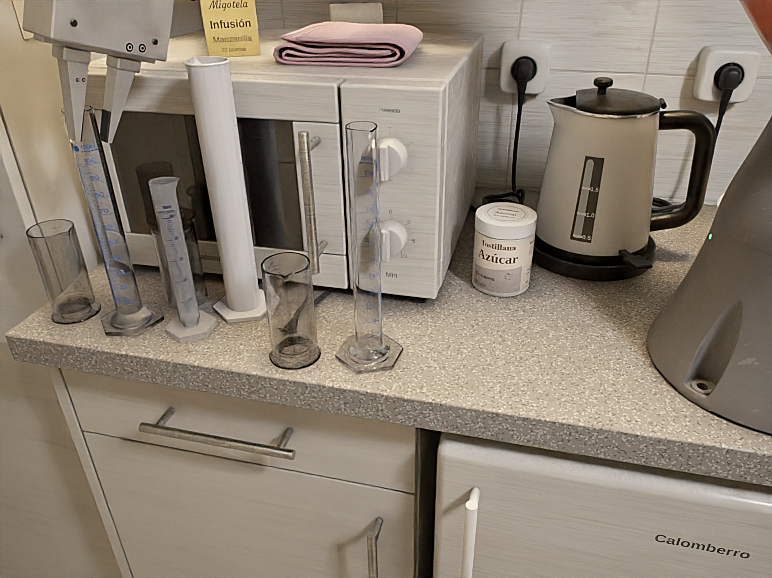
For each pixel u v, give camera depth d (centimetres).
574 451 61.0
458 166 81.7
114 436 85.2
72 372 80.3
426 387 64.2
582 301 78.3
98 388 80.6
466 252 90.4
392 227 70.9
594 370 66.3
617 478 62.0
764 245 54.7
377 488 76.8
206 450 81.3
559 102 82.5
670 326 65.4
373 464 74.8
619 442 59.1
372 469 75.3
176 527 91.9
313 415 73.2
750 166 58.6
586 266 81.6
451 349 69.9
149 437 83.0
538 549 69.1
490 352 69.3
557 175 81.5
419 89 64.2
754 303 56.4
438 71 69.8
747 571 63.1
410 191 70.0
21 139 75.6
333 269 77.8
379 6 88.8
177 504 88.9
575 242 82.0
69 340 72.5
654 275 83.8
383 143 65.9
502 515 67.9
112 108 63.5
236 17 77.1
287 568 90.0
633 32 96.0
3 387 95.5
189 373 69.1
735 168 102.0
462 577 68.1
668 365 64.3
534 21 98.6
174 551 95.2
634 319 74.6
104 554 112.6
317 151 70.4
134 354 70.0
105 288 82.8
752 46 92.7
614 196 78.4
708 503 60.1
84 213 87.6
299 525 84.3
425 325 74.1
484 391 63.6
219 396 75.6
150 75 71.1
